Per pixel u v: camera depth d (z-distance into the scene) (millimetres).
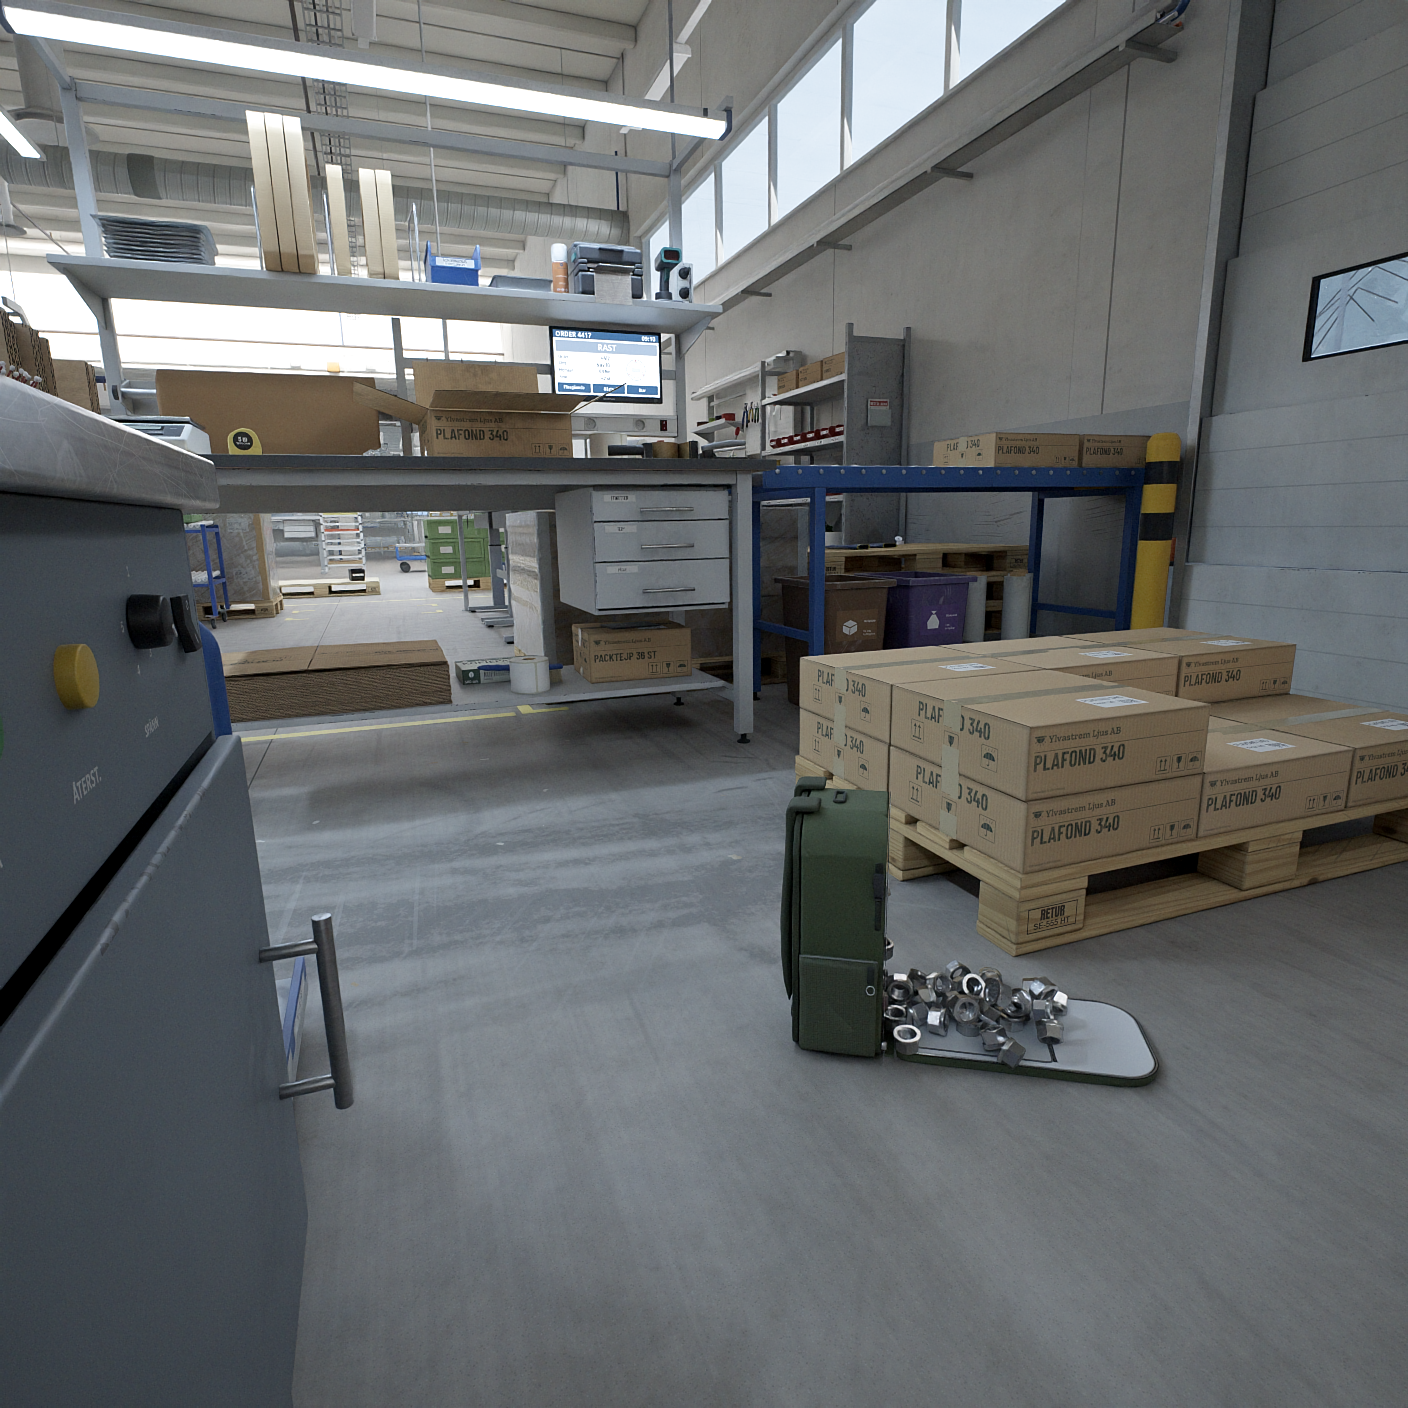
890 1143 985
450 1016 1257
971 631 3484
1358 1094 1052
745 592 2664
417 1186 934
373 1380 722
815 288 5889
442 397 2149
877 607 3067
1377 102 2536
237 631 6134
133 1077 286
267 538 7263
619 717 3179
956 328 4548
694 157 7669
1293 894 1605
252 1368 410
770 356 6628
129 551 400
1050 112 3815
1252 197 2910
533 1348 748
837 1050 1131
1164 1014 1228
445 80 2287
